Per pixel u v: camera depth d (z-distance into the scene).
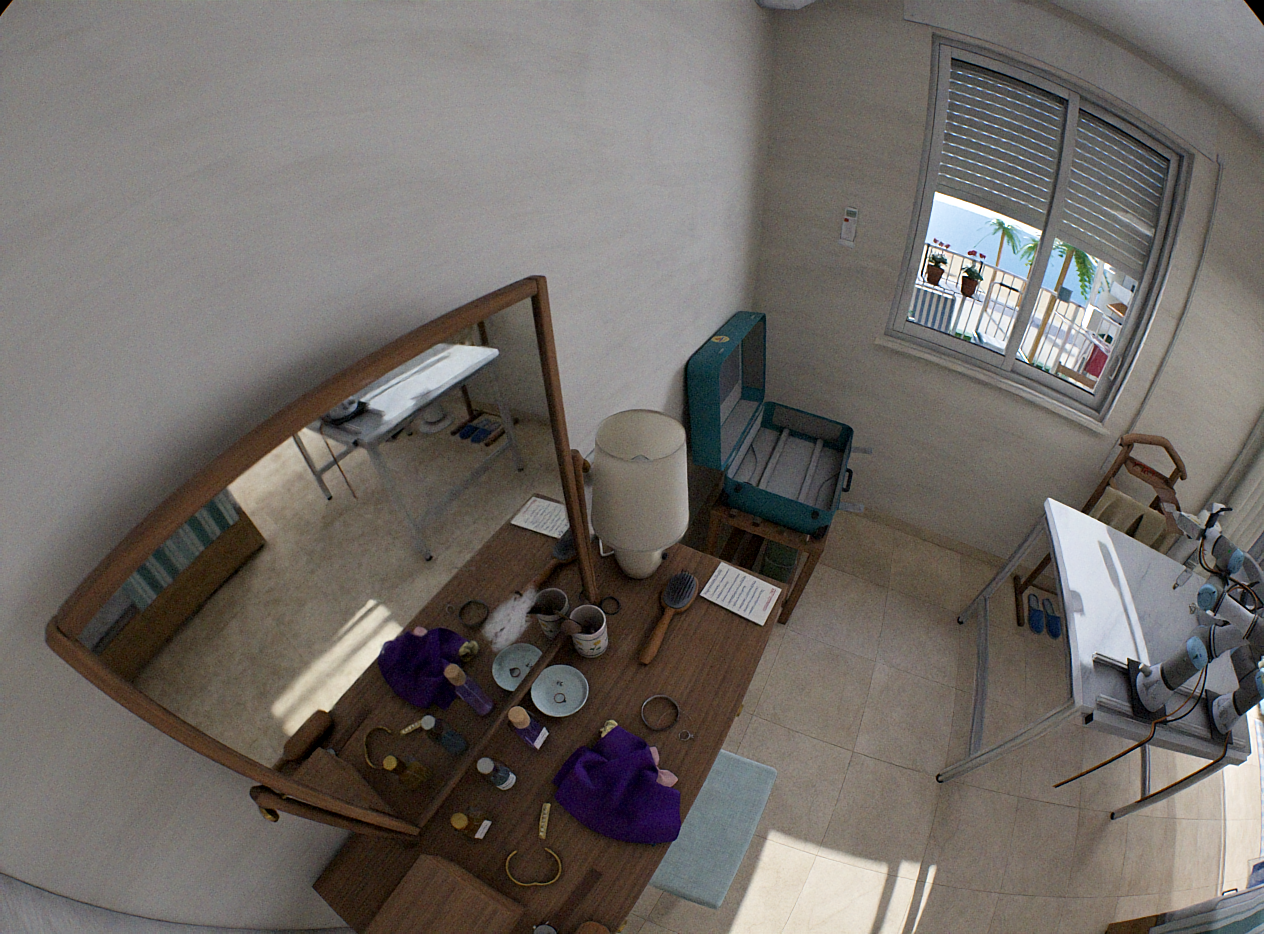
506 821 0.568
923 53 0.754
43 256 0.079
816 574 1.841
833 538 1.992
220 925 0.231
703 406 1.271
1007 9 0.444
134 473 0.203
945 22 0.619
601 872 0.510
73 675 0.144
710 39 0.672
